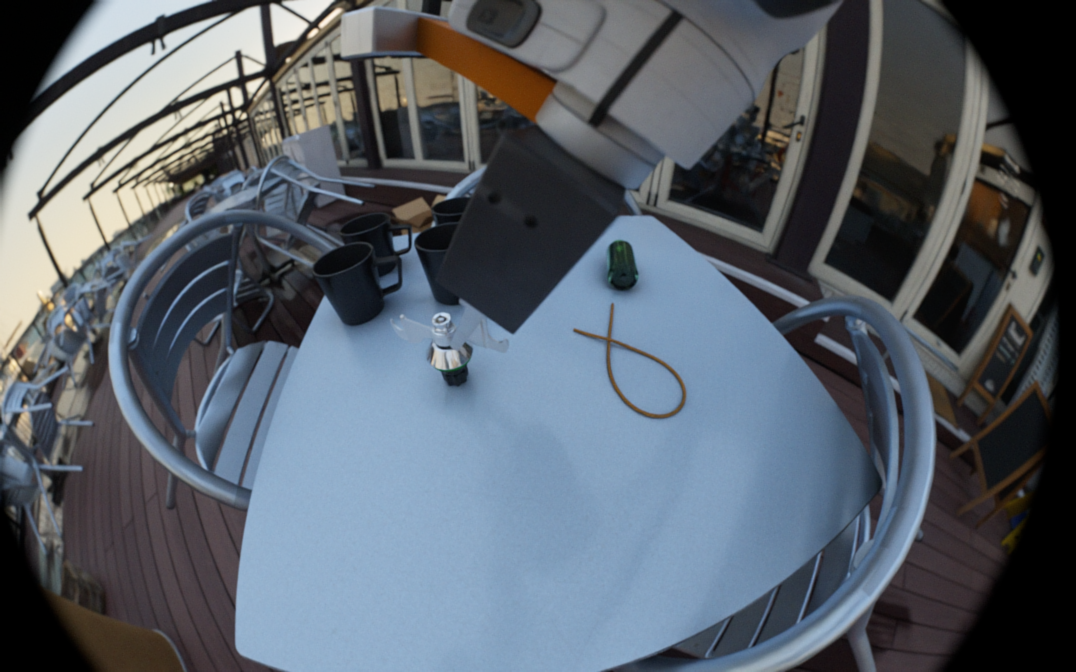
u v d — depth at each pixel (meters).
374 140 3.169
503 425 0.280
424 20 0.097
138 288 0.187
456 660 0.135
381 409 0.293
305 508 0.211
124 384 0.143
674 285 0.445
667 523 0.204
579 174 0.105
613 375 0.320
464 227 0.131
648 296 0.423
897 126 1.754
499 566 0.189
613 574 0.180
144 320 0.202
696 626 0.139
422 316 0.400
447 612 0.162
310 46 2.714
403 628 0.149
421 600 0.167
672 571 0.175
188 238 0.280
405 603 0.164
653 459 0.247
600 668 0.128
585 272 0.471
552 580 0.180
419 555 0.193
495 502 0.227
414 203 2.220
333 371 0.331
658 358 0.330
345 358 0.346
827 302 0.286
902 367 0.119
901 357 0.124
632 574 0.178
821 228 1.139
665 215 1.860
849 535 0.223
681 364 0.327
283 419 0.278
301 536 0.191
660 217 1.837
